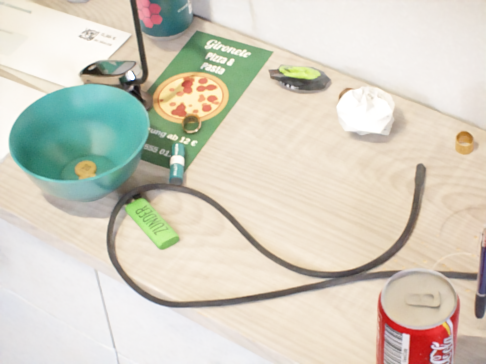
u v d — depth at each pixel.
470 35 1.205
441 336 0.955
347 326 1.097
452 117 1.296
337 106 1.249
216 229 1.189
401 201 1.200
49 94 1.240
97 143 1.263
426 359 0.971
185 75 1.351
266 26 1.381
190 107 1.314
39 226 1.207
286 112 1.300
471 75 1.240
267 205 1.207
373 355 1.073
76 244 1.187
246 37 1.392
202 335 1.172
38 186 1.185
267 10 1.363
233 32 1.400
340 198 1.208
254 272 1.148
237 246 1.172
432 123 1.275
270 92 1.324
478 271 1.025
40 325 1.396
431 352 0.965
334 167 1.238
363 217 1.188
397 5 1.239
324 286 1.124
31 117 1.232
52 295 1.321
